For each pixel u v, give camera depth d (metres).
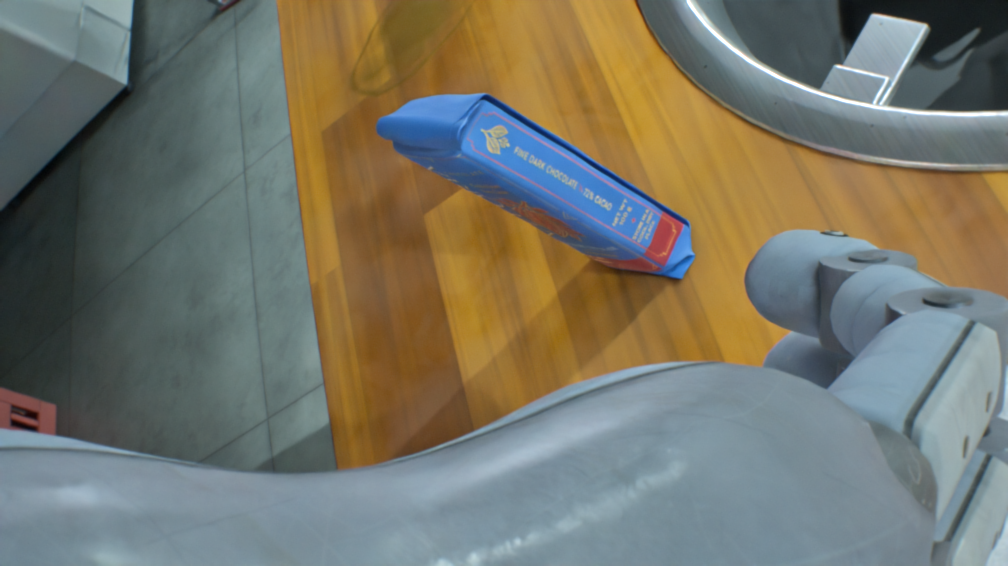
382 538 0.059
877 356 0.097
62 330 2.393
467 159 0.335
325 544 0.058
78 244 2.516
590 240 0.380
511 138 0.342
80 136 2.787
